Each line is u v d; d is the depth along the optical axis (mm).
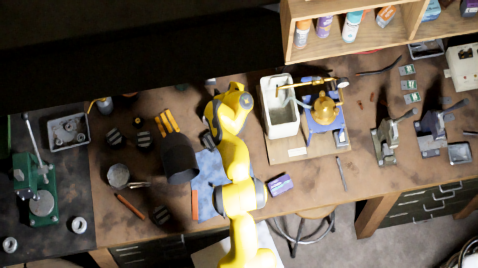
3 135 3276
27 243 3103
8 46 1305
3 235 3115
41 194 3127
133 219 3141
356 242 4033
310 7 2649
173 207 3161
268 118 3148
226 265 2783
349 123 3300
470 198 3709
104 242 3105
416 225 4067
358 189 3189
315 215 3433
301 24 2790
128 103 3335
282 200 3172
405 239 4038
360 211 4096
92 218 3143
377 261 3995
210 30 1366
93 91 1379
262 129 3290
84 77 1367
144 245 3317
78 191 3186
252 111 3321
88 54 1353
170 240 3322
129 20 1324
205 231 3294
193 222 3137
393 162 3219
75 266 3746
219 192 2630
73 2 1337
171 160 2995
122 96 3296
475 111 3321
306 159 3239
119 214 3149
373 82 3373
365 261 3995
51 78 1360
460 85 3299
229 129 2917
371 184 3197
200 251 3204
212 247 3211
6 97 1361
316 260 3998
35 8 1333
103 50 1354
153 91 3357
